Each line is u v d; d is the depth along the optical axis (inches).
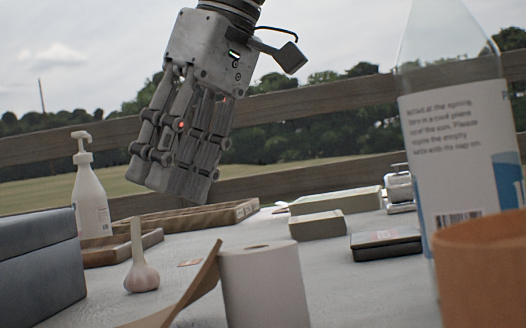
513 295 8.71
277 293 18.43
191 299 20.40
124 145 149.06
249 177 145.35
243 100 145.81
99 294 32.88
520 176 18.84
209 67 30.60
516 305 8.69
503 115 18.69
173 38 31.25
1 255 25.67
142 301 29.12
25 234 27.71
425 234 19.30
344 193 56.19
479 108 18.43
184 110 30.32
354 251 30.12
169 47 31.25
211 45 30.42
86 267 43.95
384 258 29.98
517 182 18.68
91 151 150.02
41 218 29.29
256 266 18.41
